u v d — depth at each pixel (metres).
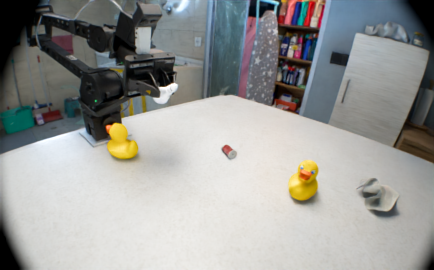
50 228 0.315
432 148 0.860
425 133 1.050
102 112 0.538
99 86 0.491
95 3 2.681
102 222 0.345
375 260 0.322
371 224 0.398
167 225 0.358
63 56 0.538
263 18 1.903
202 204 0.411
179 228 0.355
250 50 2.079
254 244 0.341
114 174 0.463
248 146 0.647
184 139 0.646
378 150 0.721
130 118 0.758
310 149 0.670
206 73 2.246
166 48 2.530
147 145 0.592
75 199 0.381
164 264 0.294
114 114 0.581
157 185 0.447
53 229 0.315
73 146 0.547
